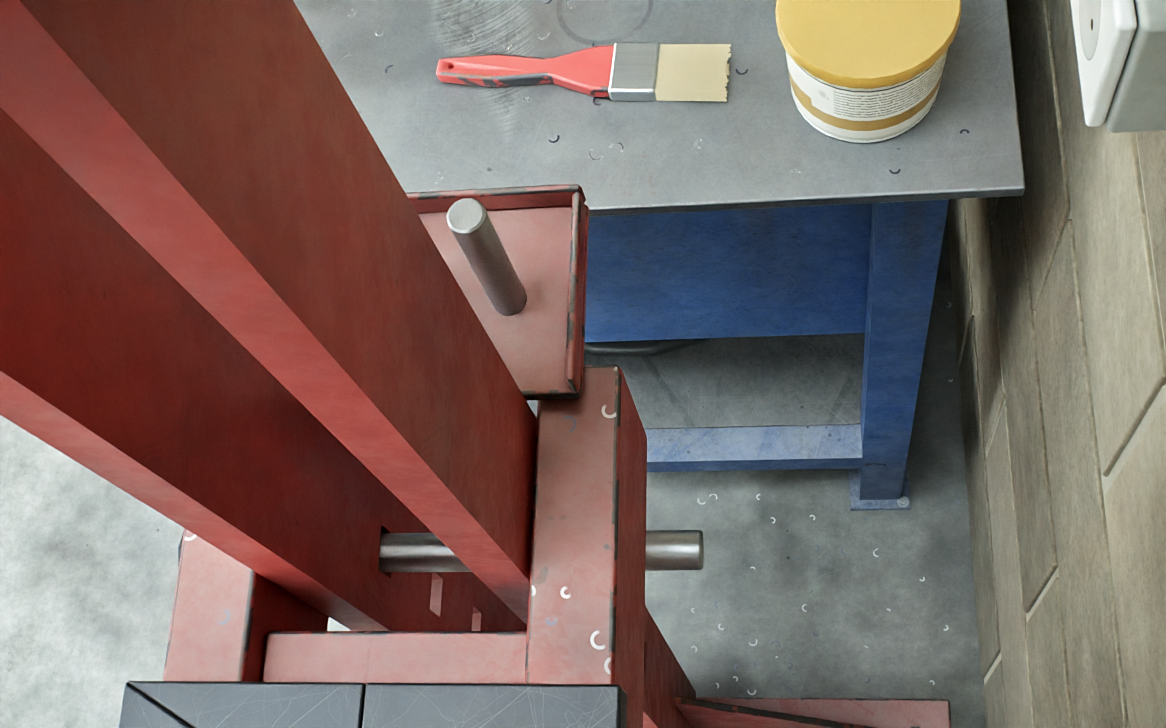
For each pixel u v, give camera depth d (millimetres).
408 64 1041
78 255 513
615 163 979
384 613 859
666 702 1341
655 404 1651
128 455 546
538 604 704
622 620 720
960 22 976
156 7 328
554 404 743
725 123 977
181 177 338
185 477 594
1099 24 636
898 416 1457
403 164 1008
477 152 1002
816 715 1621
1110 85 644
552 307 744
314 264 427
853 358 1631
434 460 554
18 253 474
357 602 810
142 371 559
